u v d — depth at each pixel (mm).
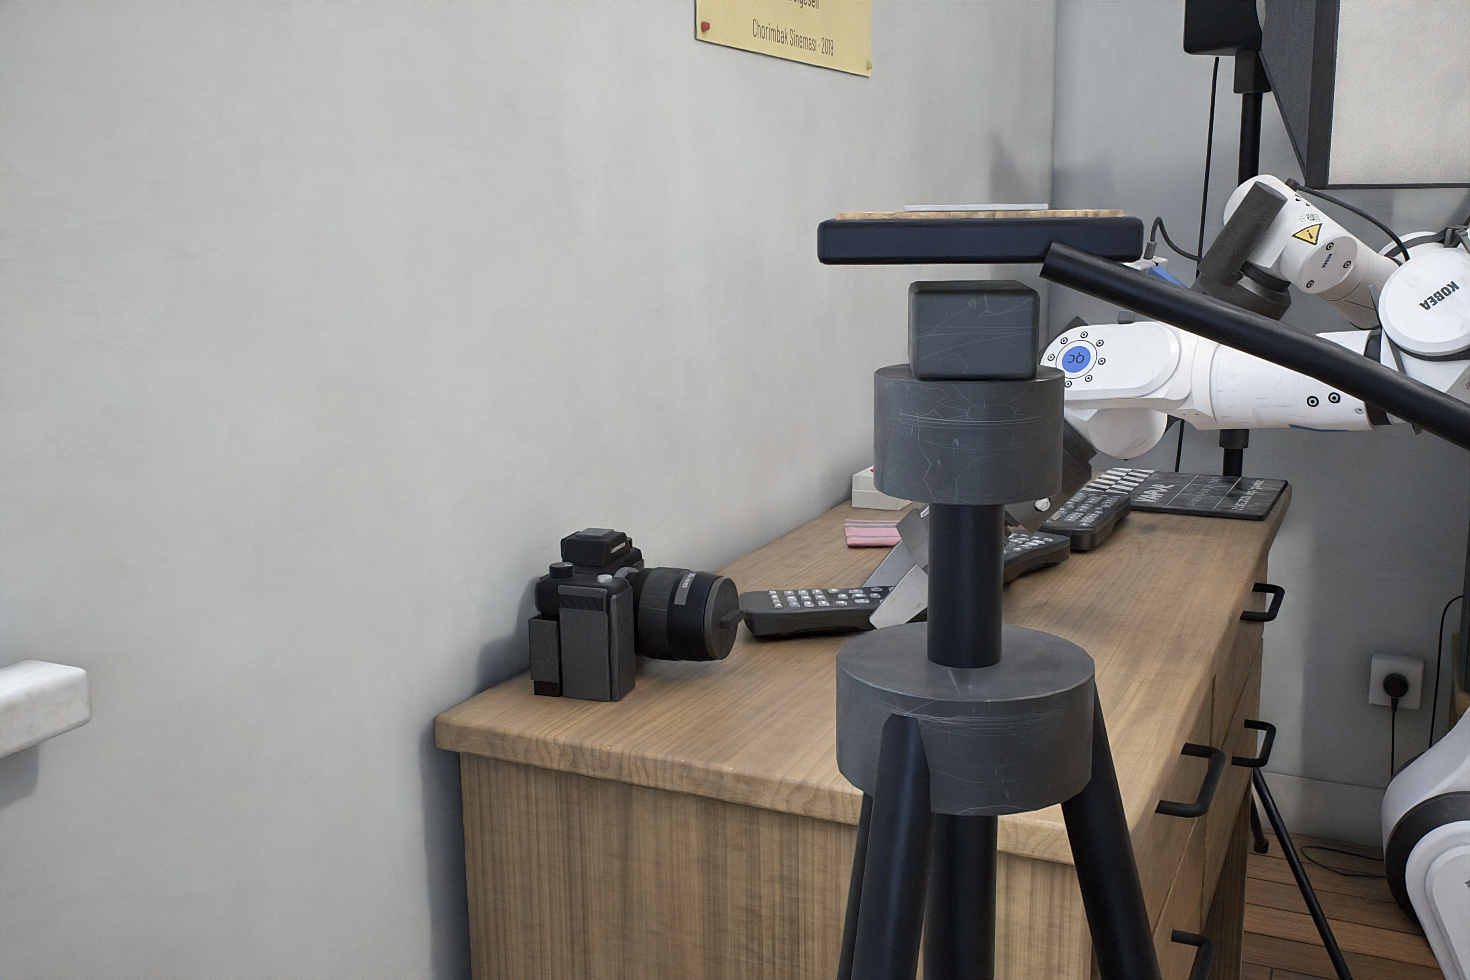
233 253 810
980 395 446
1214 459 2546
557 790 971
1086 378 1082
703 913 936
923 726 459
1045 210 459
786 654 1113
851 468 1741
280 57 832
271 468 849
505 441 1068
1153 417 1140
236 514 826
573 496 1161
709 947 939
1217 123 2442
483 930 1024
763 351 1481
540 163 1084
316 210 868
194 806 812
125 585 757
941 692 460
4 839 701
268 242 834
